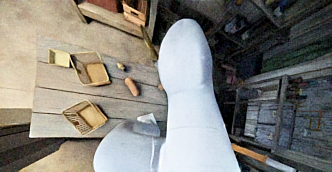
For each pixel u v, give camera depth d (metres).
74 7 0.910
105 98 0.497
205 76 0.094
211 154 0.062
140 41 1.312
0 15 0.858
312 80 1.249
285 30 1.234
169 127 0.099
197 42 0.084
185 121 0.082
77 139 1.125
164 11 1.252
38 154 0.672
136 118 0.562
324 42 1.169
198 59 0.082
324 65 1.193
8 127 0.527
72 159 1.120
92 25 1.106
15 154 0.521
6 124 0.529
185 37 0.088
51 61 0.404
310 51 1.271
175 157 0.073
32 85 0.961
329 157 1.083
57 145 0.826
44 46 0.402
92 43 1.118
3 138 0.463
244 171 1.663
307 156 1.238
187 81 0.092
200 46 0.083
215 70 1.856
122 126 0.162
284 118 1.390
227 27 1.163
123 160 0.102
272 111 1.295
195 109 0.085
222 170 0.056
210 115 0.080
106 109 0.502
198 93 0.096
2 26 0.867
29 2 0.917
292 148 1.346
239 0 0.724
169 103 0.127
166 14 1.288
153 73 0.582
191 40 0.084
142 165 0.108
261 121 1.399
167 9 1.234
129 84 0.490
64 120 0.442
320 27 1.251
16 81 0.919
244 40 1.378
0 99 0.890
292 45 1.474
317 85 1.209
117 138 0.116
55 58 0.413
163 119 0.626
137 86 0.552
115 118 0.523
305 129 1.259
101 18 0.999
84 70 0.457
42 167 1.028
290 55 1.428
